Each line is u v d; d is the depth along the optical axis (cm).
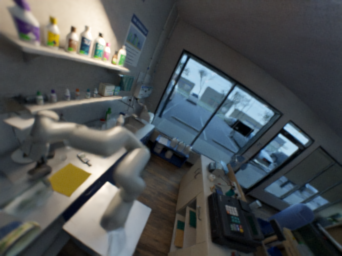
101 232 50.1
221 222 74.9
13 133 47.6
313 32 62.7
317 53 74.8
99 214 56.4
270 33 90.8
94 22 59.7
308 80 113.2
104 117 129.6
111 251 45.6
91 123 110.0
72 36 45.5
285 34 80.6
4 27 31.1
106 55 73.6
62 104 57.7
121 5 67.6
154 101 227.0
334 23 52.1
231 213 80.9
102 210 58.9
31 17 29.4
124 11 73.2
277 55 113.3
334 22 51.7
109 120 129.3
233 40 139.5
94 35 65.5
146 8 89.8
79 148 29.1
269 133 206.0
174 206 166.6
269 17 75.2
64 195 51.7
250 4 74.1
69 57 46.3
